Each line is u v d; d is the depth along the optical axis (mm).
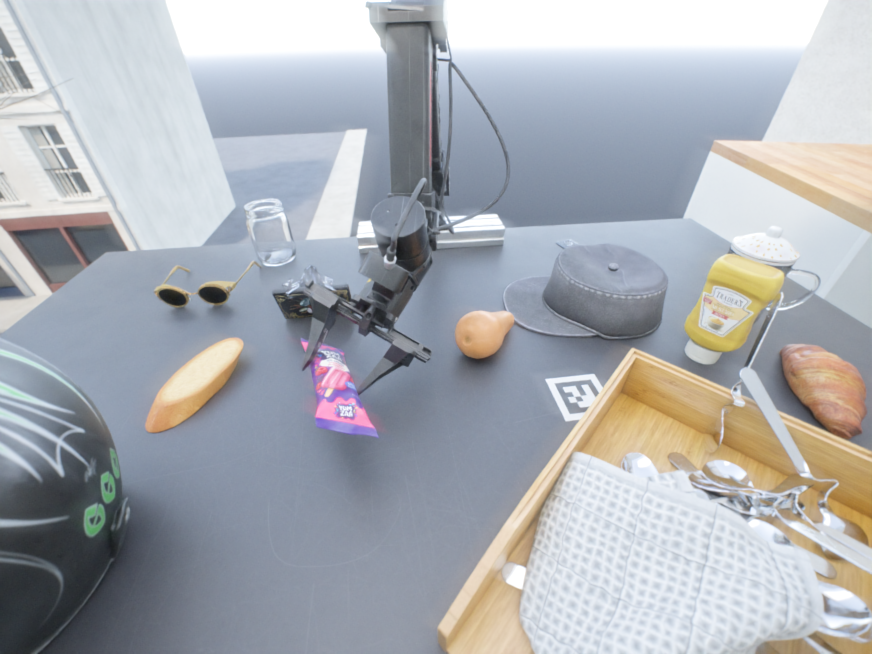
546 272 714
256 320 608
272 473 391
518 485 376
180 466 399
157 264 771
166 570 319
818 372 438
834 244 896
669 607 239
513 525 277
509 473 387
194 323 605
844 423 403
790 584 236
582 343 548
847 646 259
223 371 487
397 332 448
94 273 747
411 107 443
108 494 295
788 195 1039
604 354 528
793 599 227
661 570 258
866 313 929
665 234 841
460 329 502
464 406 459
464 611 255
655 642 222
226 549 332
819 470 341
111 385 497
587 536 281
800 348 480
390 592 304
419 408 457
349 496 370
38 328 602
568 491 309
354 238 852
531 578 282
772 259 500
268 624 288
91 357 543
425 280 699
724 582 241
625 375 415
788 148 1280
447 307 627
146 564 323
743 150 1261
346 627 286
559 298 583
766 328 356
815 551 309
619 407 437
